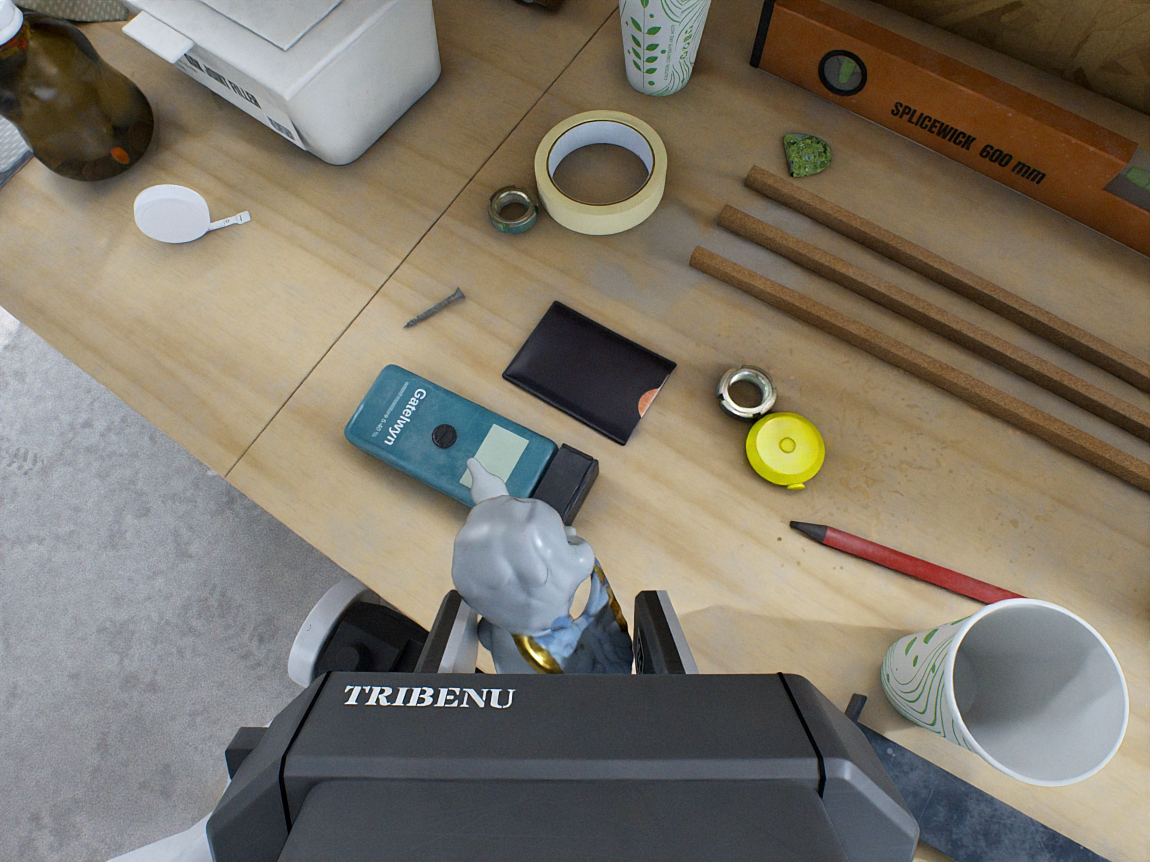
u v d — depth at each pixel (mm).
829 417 440
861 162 500
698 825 94
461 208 516
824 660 393
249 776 108
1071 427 409
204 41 449
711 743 106
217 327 500
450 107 549
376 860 89
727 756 104
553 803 98
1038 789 361
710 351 461
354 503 448
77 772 1203
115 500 1369
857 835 105
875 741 361
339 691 119
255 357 490
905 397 440
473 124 542
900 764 357
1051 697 317
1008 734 328
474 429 426
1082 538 402
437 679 122
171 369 492
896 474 424
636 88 537
